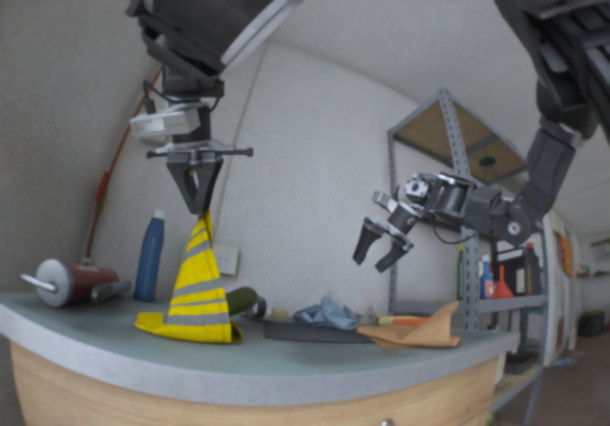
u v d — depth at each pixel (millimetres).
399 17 850
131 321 258
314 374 204
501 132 1438
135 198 687
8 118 173
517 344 345
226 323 273
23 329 100
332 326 531
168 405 172
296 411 217
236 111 900
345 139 1068
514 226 306
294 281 831
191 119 232
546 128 208
